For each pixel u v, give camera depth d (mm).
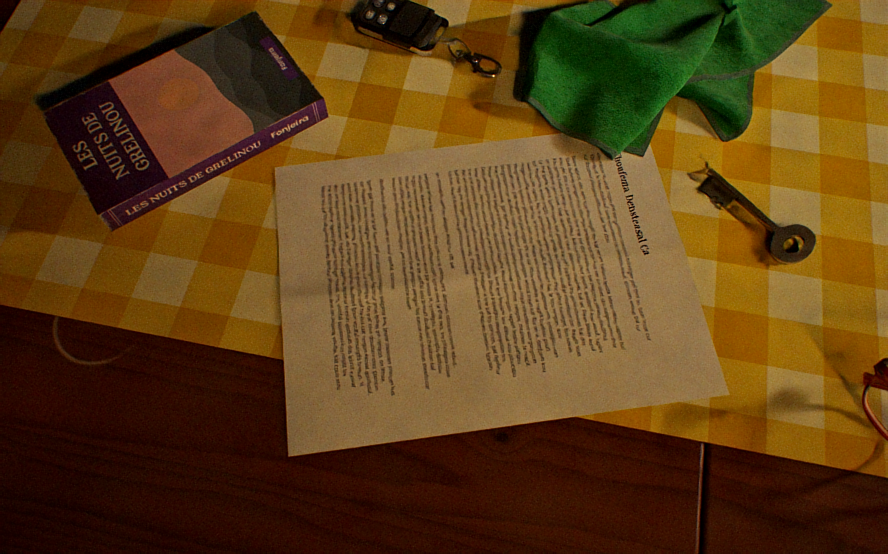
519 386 466
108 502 440
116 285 501
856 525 428
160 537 431
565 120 553
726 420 455
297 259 507
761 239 510
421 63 583
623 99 550
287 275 502
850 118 554
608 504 436
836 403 459
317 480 444
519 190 529
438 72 579
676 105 562
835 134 548
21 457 452
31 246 515
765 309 487
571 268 500
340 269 504
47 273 506
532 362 473
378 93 570
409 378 469
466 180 534
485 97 567
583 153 543
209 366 476
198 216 524
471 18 603
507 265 502
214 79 548
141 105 538
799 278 497
